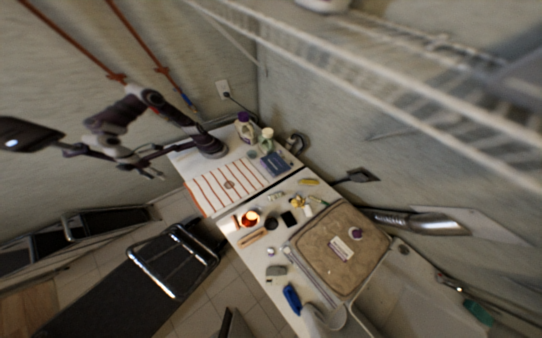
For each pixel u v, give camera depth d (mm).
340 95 407
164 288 607
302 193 649
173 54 409
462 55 212
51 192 609
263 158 637
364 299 768
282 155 756
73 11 267
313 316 393
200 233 1273
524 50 177
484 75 145
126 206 1118
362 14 243
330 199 649
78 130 451
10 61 278
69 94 365
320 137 621
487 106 228
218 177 641
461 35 201
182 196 1431
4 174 449
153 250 961
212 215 553
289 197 631
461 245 461
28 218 670
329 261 472
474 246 427
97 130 246
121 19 289
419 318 671
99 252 1121
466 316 570
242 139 749
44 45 282
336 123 494
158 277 630
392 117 345
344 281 447
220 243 1212
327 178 860
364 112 389
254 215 569
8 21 243
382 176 508
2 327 875
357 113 407
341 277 452
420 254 681
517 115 213
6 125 227
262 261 491
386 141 401
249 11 175
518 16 166
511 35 176
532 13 159
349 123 453
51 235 792
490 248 393
